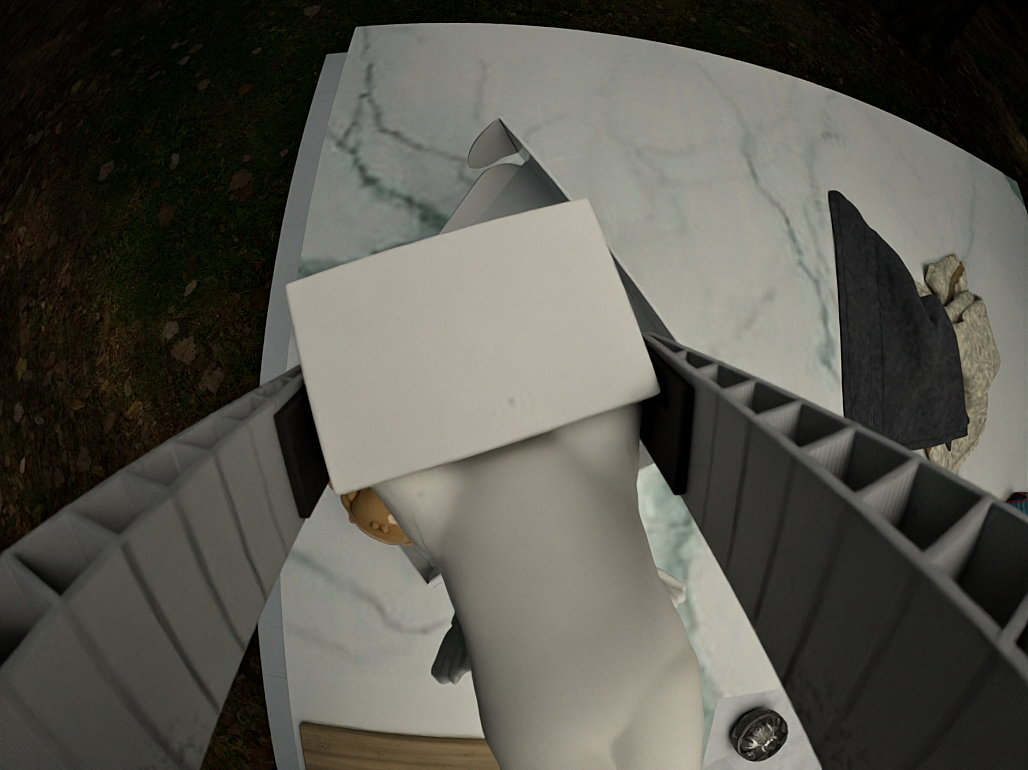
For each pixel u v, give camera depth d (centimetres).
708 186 54.1
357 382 7.7
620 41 56.7
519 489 8.0
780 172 55.4
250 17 145.1
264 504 6.4
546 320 8.1
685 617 47.0
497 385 7.8
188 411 123.7
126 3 145.4
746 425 5.5
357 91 53.0
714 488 6.6
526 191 33.9
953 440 51.8
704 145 55.0
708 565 48.0
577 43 56.1
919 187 58.1
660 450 8.4
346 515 46.3
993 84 182.4
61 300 124.4
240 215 132.7
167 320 126.7
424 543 8.6
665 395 7.9
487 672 7.7
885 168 57.7
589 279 8.2
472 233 8.2
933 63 173.3
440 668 11.3
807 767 44.8
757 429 5.2
